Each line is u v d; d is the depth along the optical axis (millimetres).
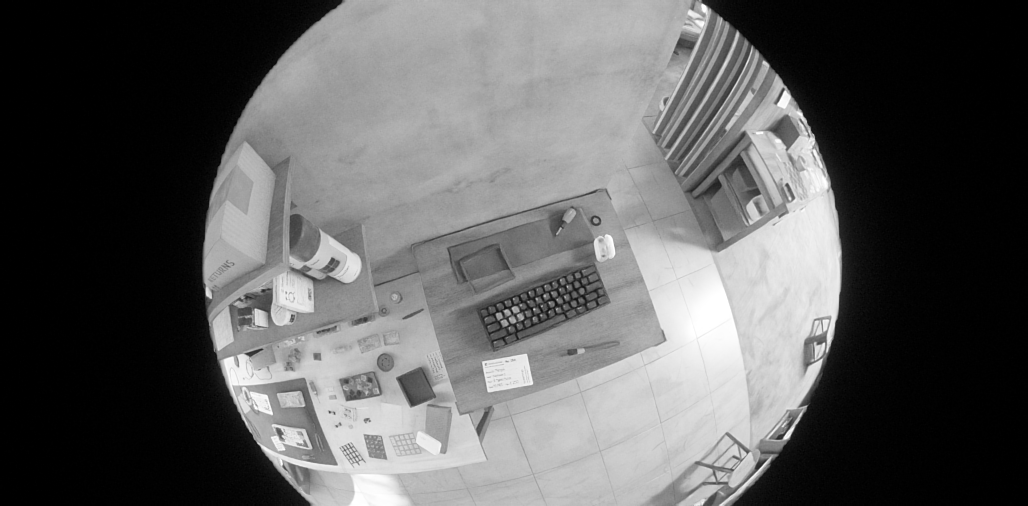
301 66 186
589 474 1439
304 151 323
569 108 456
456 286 735
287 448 740
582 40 312
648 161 1971
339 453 781
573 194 797
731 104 1068
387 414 839
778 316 1689
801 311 1697
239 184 202
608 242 740
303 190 397
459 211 688
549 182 693
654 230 1832
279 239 277
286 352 870
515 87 379
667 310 1702
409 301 941
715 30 807
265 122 222
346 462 773
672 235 1828
